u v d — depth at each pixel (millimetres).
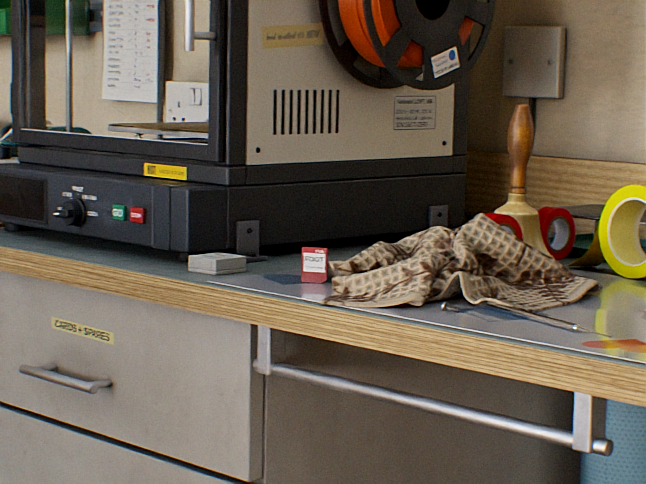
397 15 1524
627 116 1751
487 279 1277
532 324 1165
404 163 1662
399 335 1180
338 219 1600
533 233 1500
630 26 1740
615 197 1435
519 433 1117
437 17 1569
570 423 1688
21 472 1633
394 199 1657
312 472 1412
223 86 1477
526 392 1626
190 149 1511
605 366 1040
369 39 1544
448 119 1707
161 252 1561
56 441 1579
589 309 1241
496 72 1888
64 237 1673
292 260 1519
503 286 1296
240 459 1364
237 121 1489
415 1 1538
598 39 1773
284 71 1527
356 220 1619
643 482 1606
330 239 1596
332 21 1566
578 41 1794
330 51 1569
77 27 2469
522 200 1509
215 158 1484
